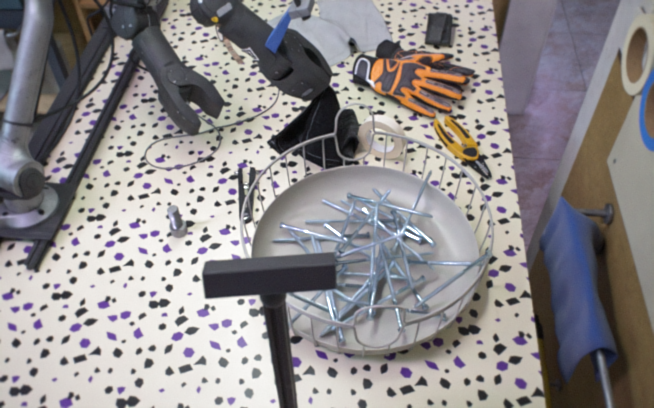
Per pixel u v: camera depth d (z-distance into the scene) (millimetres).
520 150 2481
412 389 937
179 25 1587
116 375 964
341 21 1577
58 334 1013
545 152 2470
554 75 2785
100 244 1132
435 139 1290
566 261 1134
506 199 1177
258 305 1038
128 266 1098
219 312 1032
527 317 1012
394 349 933
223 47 1521
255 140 1302
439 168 1235
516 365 958
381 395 932
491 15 1580
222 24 1061
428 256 1090
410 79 1353
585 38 2961
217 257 1106
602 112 1255
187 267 1093
